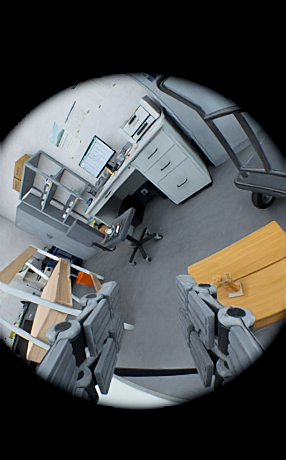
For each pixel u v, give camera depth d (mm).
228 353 53
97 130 1711
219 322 58
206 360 65
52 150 1978
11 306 2958
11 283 3139
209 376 62
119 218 1647
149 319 1195
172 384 768
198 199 1454
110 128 1677
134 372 465
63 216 2618
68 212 2426
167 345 947
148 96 1355
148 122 1223
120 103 1443
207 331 61
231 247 479
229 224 1036
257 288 359
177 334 936
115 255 2436
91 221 2694
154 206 2177
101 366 69
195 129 1205
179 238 1398
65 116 1591
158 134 1085
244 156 1205
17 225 2899
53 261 3993
